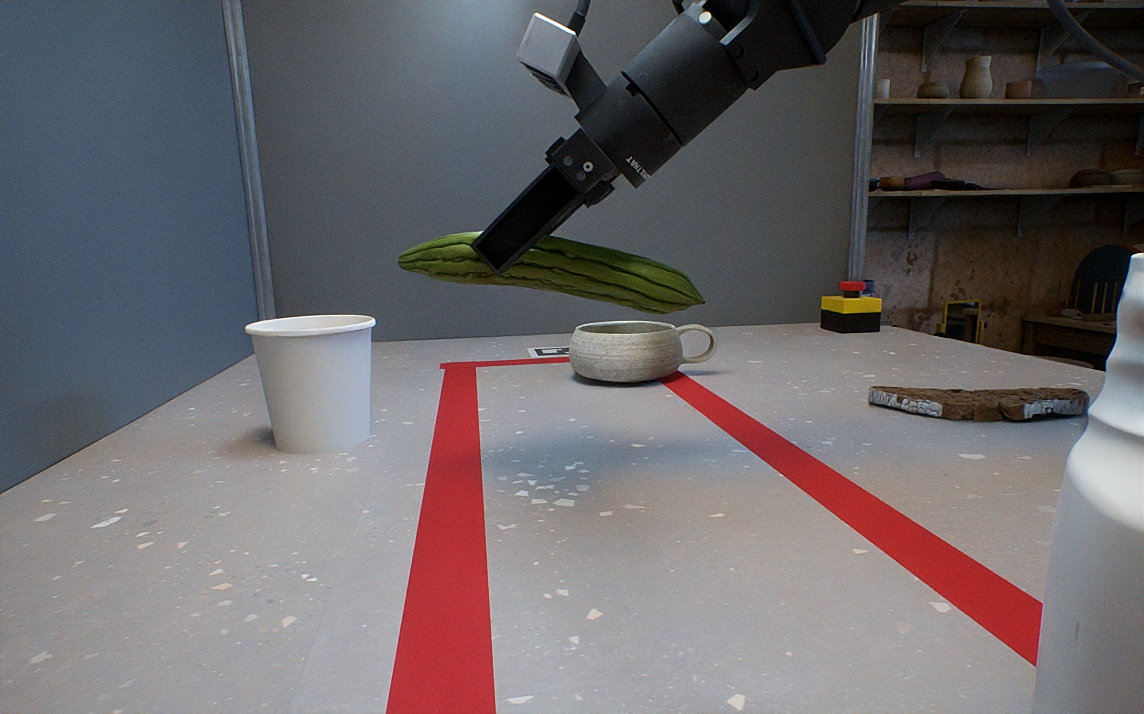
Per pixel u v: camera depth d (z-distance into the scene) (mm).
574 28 405
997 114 2868
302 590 327
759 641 279
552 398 699
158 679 263
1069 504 168
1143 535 148
